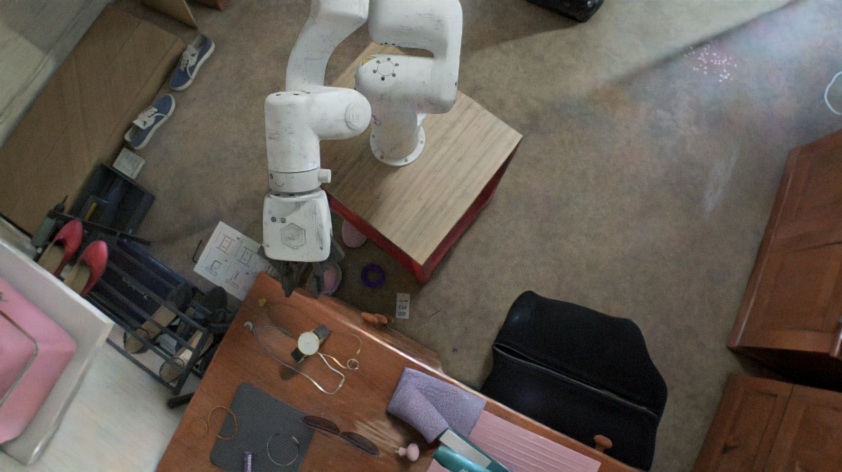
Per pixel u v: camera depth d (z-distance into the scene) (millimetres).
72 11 1691
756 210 1604
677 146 1659
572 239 1589
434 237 981
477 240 1592
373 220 989
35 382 586
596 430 999
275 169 608
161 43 1678
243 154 1666
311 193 642
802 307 1231
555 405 1000
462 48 1748
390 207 995
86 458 698
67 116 1619
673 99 1701
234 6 1810
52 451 668
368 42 1758
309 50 660
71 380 637
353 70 1065
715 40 1760
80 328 655
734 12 1791
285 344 786
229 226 1609
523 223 1602
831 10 1794
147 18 1810
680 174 1636
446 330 1530
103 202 1526
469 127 1032
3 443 617
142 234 1606
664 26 1773
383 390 769
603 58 1738
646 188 1625
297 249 657
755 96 1705
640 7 1792
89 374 957
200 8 1813
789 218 1481
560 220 1603
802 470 990
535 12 1783
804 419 1081
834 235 1236
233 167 1656
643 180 1632
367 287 1562
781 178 1623
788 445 1085
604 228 1596
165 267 1443
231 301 1554
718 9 1794
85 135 1599
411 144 961
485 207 1615
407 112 831
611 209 1610
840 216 1246
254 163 1658
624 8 1790
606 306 1539
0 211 1539
